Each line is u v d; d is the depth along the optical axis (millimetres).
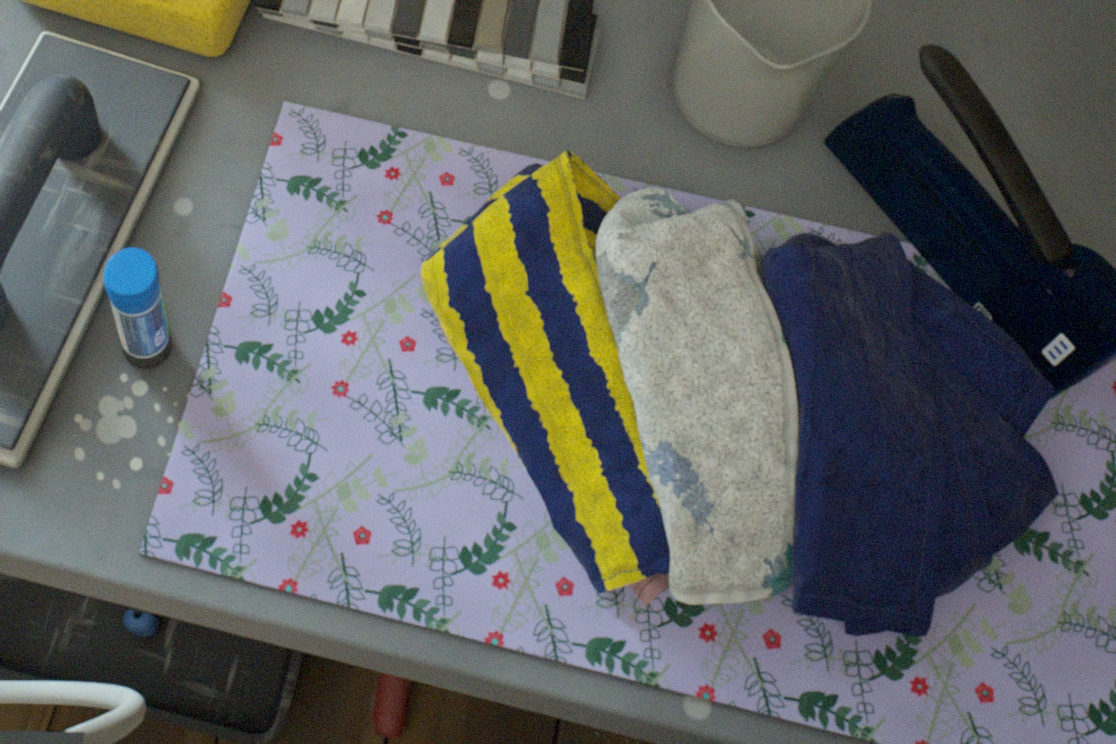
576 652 702
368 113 868
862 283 766
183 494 734
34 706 1380
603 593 718
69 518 727
